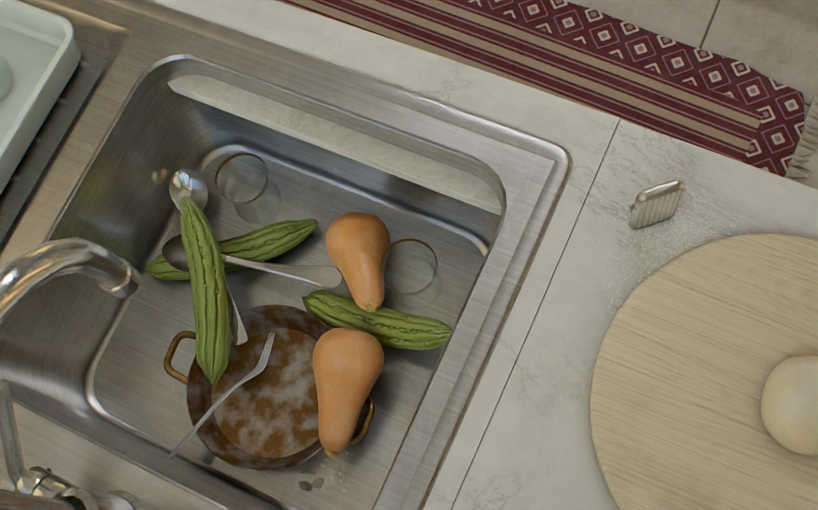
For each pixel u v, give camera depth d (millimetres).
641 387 773
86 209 940
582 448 779
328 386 909
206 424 979
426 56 915
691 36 1886
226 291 986
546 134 873
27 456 832
